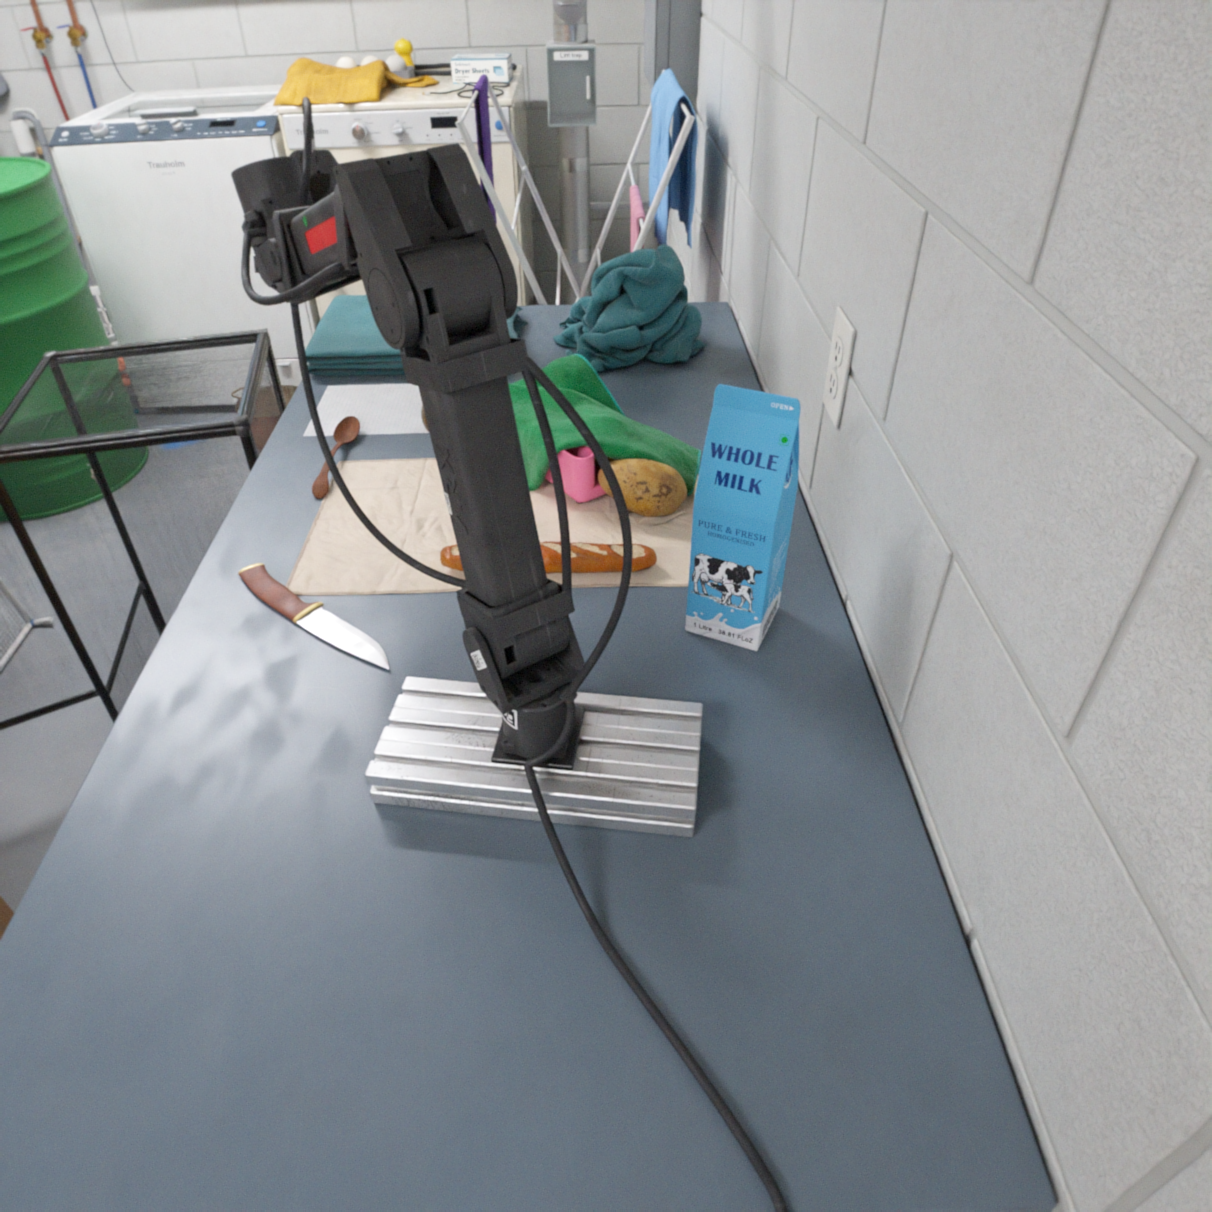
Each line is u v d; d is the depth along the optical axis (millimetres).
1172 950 425
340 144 2545
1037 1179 526
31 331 2330
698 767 738
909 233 747
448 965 646
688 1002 621
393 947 657
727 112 1643
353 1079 582
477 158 1571
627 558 649
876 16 805
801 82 1090
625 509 633
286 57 3091
